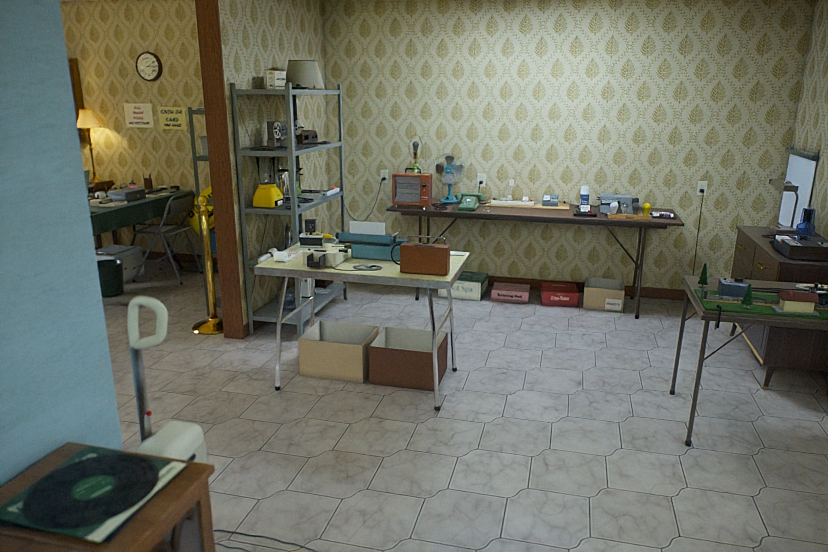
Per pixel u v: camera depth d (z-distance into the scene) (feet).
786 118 15.327
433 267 10.559
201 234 15.159
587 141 16.593
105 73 19.511
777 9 14.764
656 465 9.529
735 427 10.617
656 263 17.010
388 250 11.448
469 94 17.005
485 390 11.896
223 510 8.473
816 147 13.839
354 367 12.119
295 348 13.799
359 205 18.645
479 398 11.586
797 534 8.054
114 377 12.376
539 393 11.786
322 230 18.515
